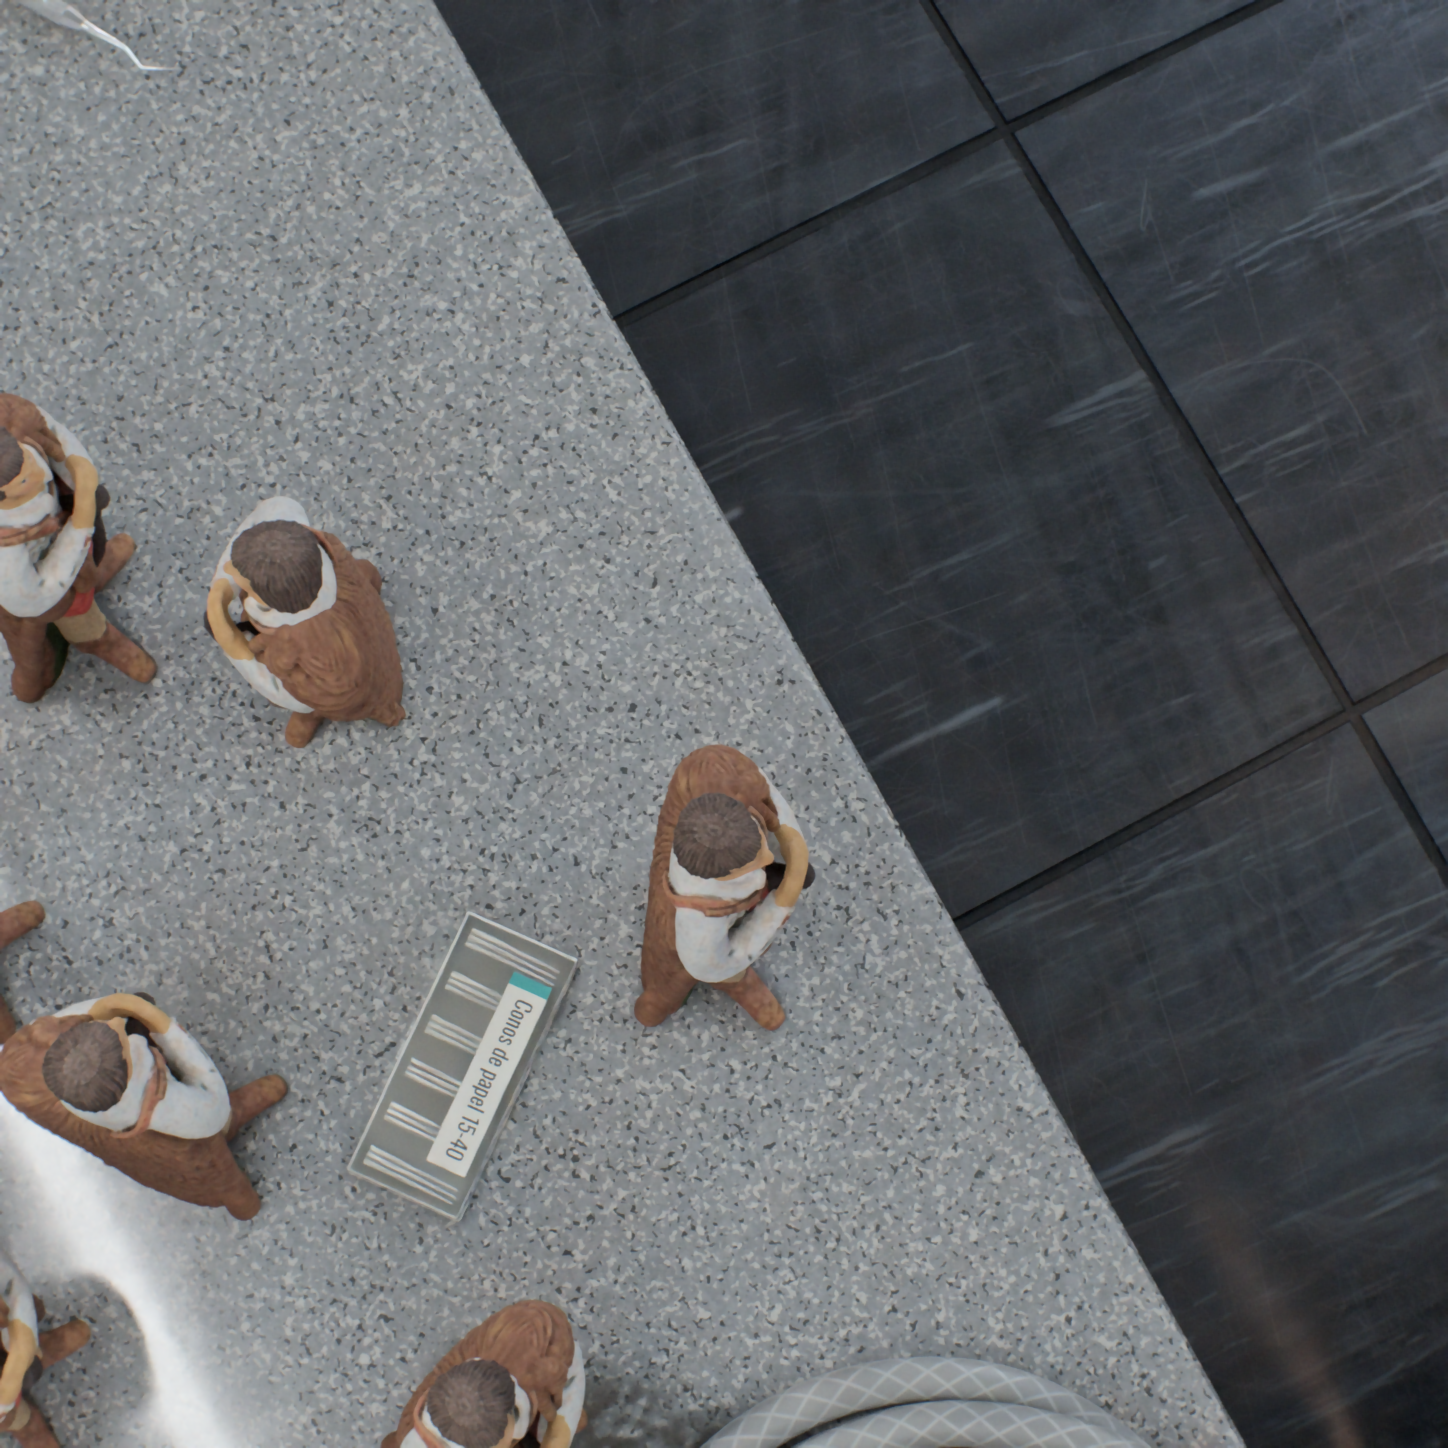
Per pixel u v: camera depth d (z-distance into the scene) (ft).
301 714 3.345
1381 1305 6.165
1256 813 6.357
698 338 6.555
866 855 3.342
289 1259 3.261
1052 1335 3.244
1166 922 6.315
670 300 6.577
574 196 6.617
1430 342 6.551
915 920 3.328
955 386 6.533
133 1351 3.242
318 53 3.521
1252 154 6.632
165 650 3.387
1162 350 6.547
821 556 6.464
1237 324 6.558
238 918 3.331
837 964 3.320
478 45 6.685
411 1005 3.312
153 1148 2.976
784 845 3.007
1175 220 6.603
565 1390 2.925
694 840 2.853
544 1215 3.270
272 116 3.506
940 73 6.669
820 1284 3.255
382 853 3.344
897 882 3.336
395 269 3.470
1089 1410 3.189
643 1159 3.281
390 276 3.469
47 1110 2.928
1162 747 6.384
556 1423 2.906
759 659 3.383
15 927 3.305
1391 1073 6.254
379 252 3.474
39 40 3.526
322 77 3.515
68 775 3.361
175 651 3.387
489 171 3.492
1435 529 6.472
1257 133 6.642
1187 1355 3.241
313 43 3.523
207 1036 3.306
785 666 3.382
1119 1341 3.242
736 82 6.666
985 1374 3.195
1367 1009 6.279
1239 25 6.690
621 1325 3.247
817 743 3.366
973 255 6.589
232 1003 3.313
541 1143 3.284
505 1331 2.876
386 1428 3.227
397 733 3.369
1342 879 6.330
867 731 6.393
